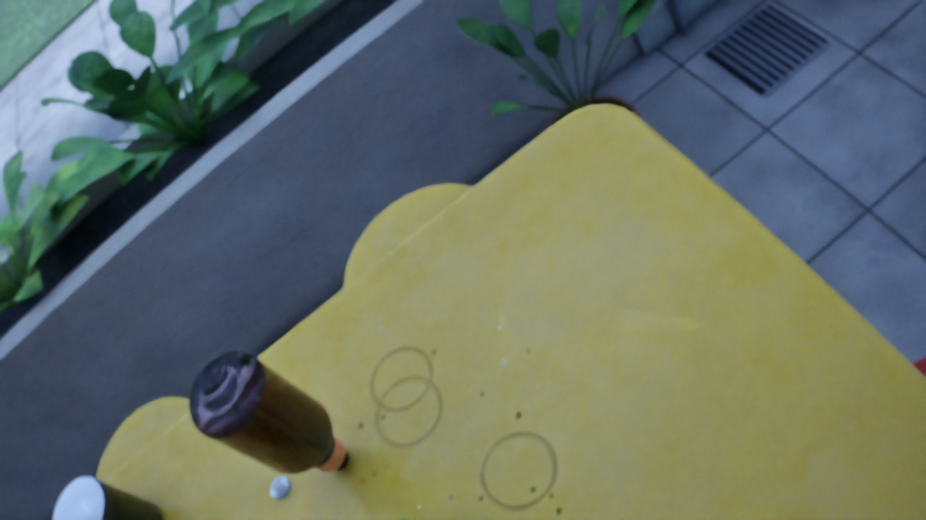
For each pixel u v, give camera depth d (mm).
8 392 1630
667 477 601
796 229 1462
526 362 712
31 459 1788
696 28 1841
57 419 1750
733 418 601
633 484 610
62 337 1613
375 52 1543
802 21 1708
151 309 1685
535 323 729
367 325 817
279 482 761
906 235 1348
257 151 1563
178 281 1673
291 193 1669
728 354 630
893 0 1620
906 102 1481
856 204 1427
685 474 595
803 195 1491
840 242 1405
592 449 641
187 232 1605
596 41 1786
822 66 1621
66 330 1607
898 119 1471
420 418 731
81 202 1657
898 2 1611
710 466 589
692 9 1831
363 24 1682
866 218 1403
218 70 1527
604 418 651
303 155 1622
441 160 1805
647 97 1798
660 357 656
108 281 1584
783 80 1646
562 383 685
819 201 1468
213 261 1685
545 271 754
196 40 1584
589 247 746
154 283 1645
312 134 1599
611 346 683
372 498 709
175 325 1746
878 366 566
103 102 1565
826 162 1502
